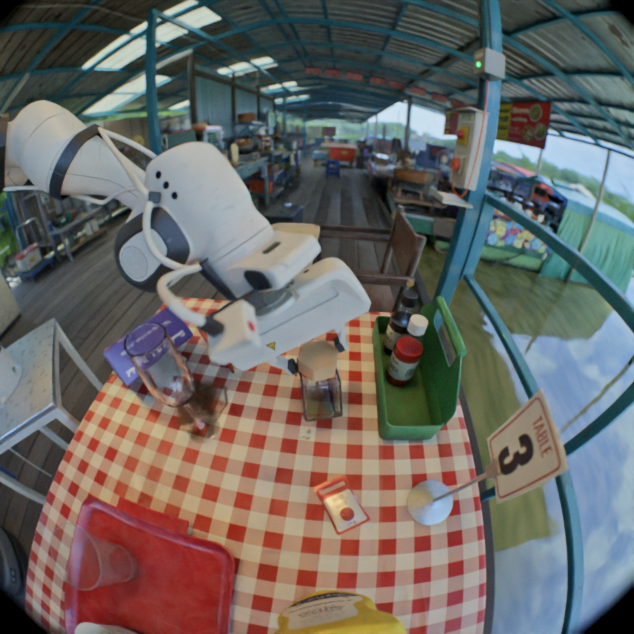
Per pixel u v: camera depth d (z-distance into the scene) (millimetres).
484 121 699
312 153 13424
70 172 197
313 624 77
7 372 289
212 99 2635
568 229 2749
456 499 267
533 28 637
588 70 641
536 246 2958
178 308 139
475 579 155
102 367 1274
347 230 1026
